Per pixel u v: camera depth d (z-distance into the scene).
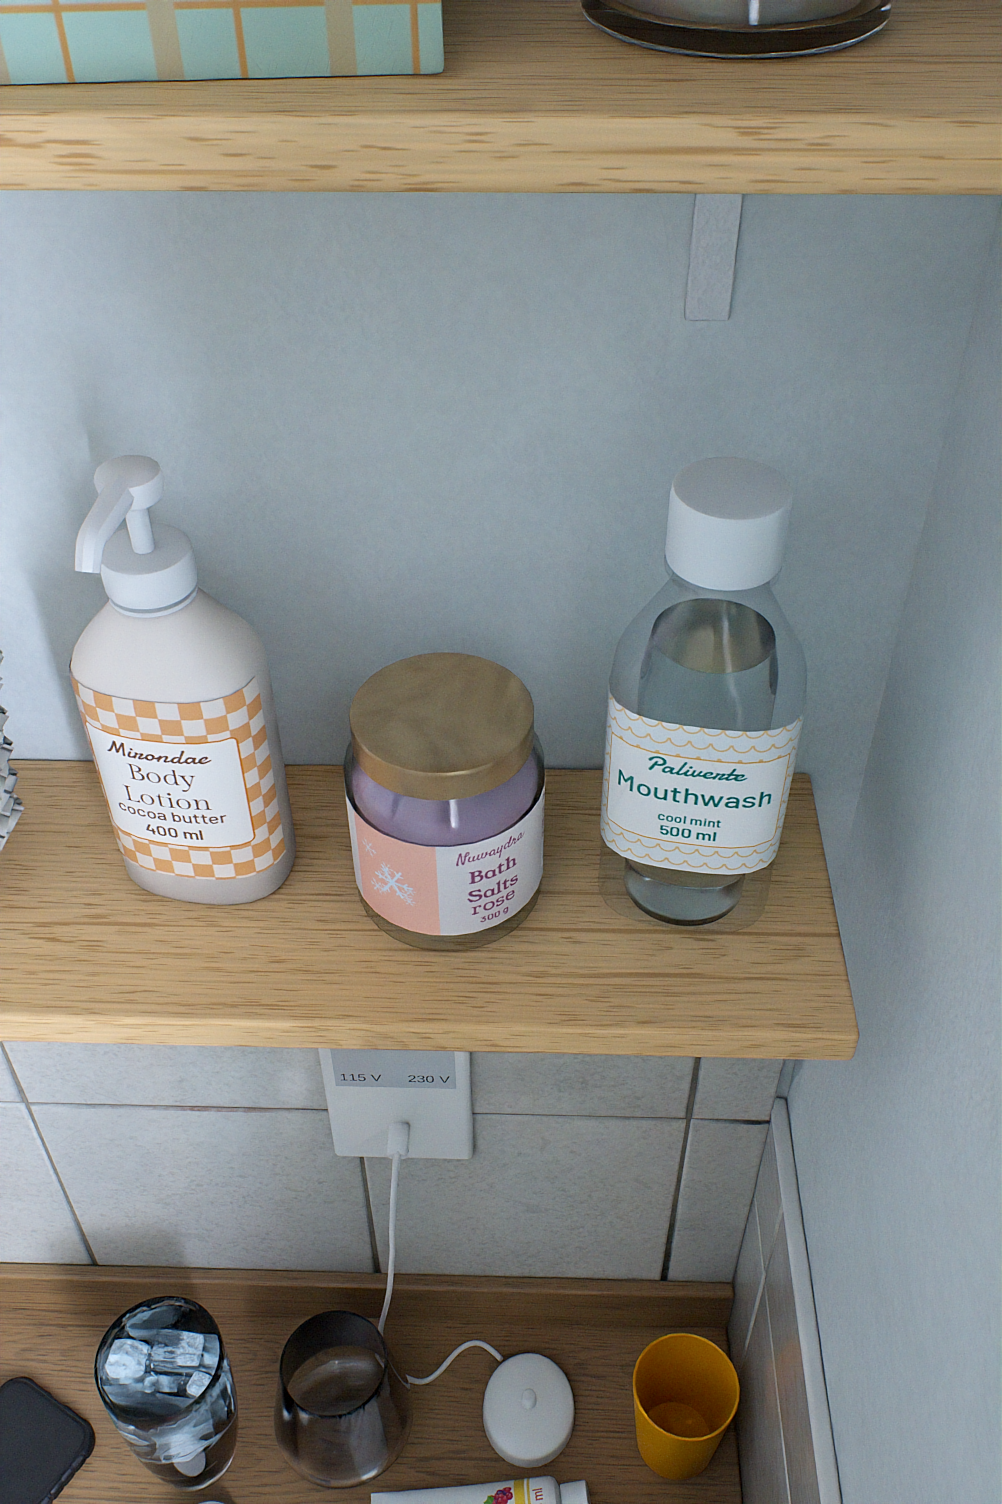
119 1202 0.925
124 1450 0.939
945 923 0.514
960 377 0.507
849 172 0.314
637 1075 0.804
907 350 0.502
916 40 0.346
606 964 0.564
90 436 0.538
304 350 0.510
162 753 0.525
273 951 0.570
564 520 0.557
